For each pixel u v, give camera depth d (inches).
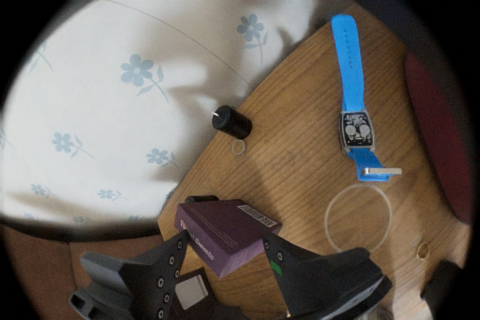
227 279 8.23
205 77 6.73
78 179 6.26
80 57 2.05
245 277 7.41
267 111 7.39
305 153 6.05
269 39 5.96
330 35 4.73
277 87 7.04
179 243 3.55
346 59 2.61
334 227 4.97
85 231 10.36
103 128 5.51
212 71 6.60
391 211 3.44
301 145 6.18
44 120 2.24
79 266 6.12
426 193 2.28
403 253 2.64
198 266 10.16
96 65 2.96
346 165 4.89
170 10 2.87
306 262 2.27
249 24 4.82
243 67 7.15
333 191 5.18
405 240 2.73
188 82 6.50
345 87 3.50
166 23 3.35
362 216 4.27
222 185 9.02
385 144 3.76
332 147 5.29
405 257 2.50
